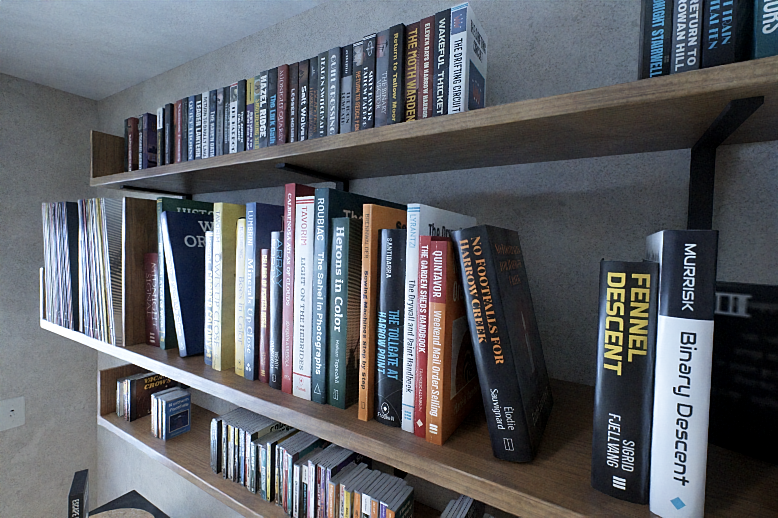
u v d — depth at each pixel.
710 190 0.501
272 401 0.507
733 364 0.408
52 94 1.440
